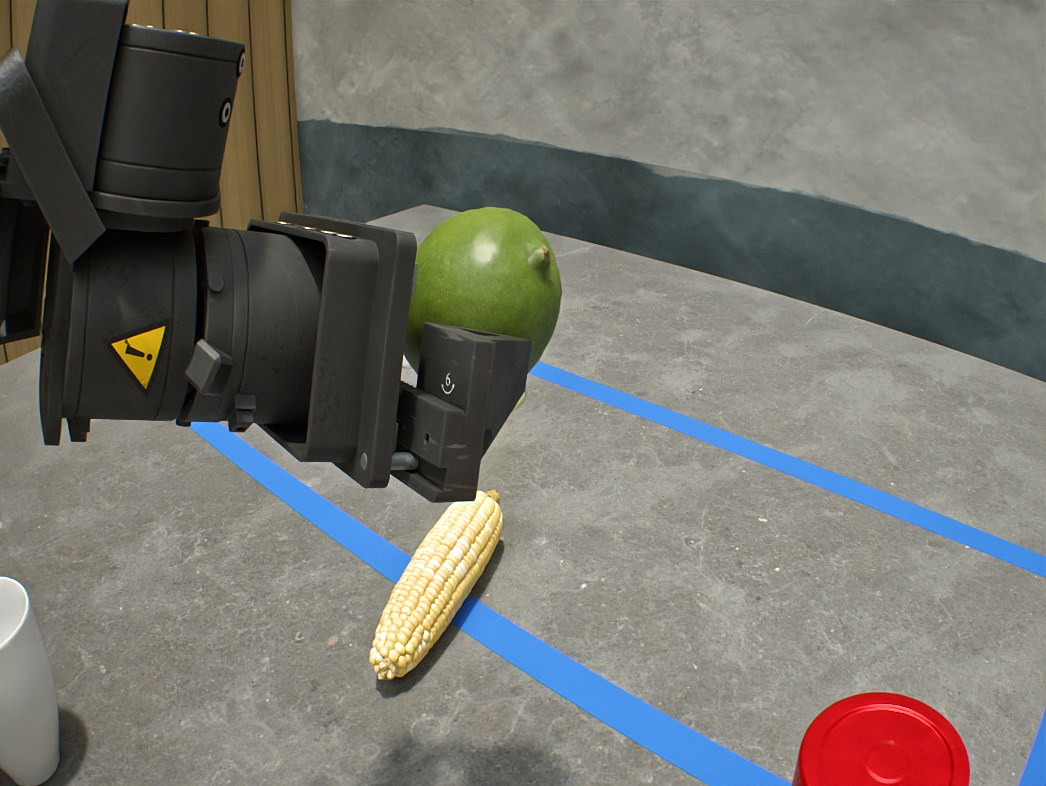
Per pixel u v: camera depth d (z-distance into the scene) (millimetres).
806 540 666
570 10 1327
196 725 507
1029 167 888
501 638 587
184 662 559
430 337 289
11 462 811
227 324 254
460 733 510
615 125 1337
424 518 718
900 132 1009
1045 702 474
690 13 1178
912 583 606
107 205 218
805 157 1123
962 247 991
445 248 320
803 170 1131
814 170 1119
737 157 1201
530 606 616
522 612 610
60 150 203
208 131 233
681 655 563
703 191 1260
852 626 572
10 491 758
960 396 872
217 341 252
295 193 2022
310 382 278
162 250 244
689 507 717
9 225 231
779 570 636
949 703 493
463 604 620
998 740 456
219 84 231
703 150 1238
